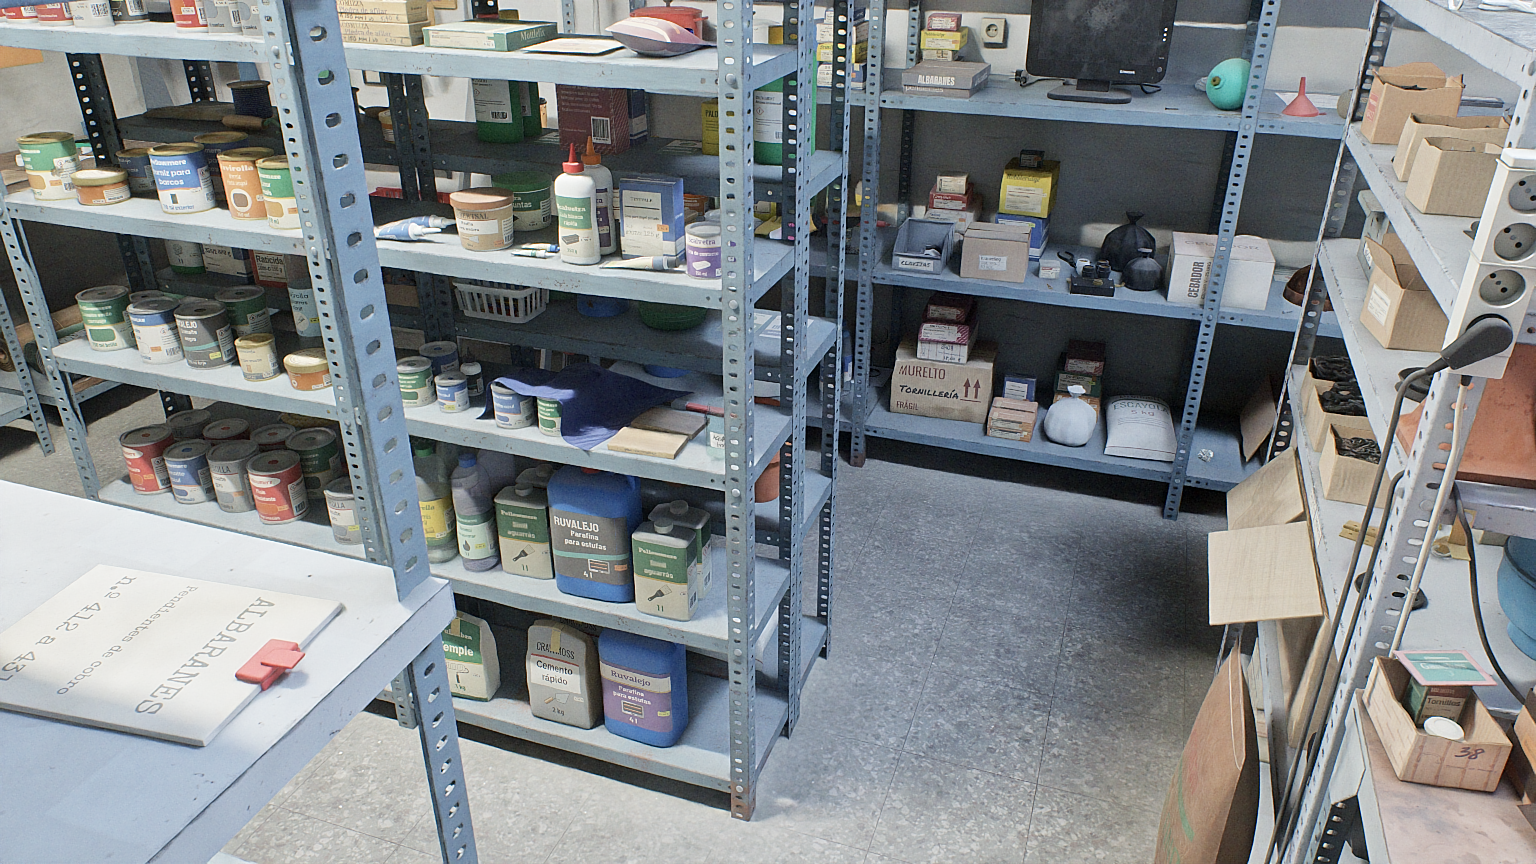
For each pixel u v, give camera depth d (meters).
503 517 2.182
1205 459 3.324
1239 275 2.999
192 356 2.272
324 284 2.007
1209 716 1.722
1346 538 1.661
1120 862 2.161
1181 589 3.001
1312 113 2.804
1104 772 2.380
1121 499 3.439
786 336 2.070
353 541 2.337
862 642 2.784
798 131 1.858
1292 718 1.791
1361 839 1.552
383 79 4.171
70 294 4.245
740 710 2.120
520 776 2.360
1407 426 1.348
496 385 2.039
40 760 0.657
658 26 1.647
